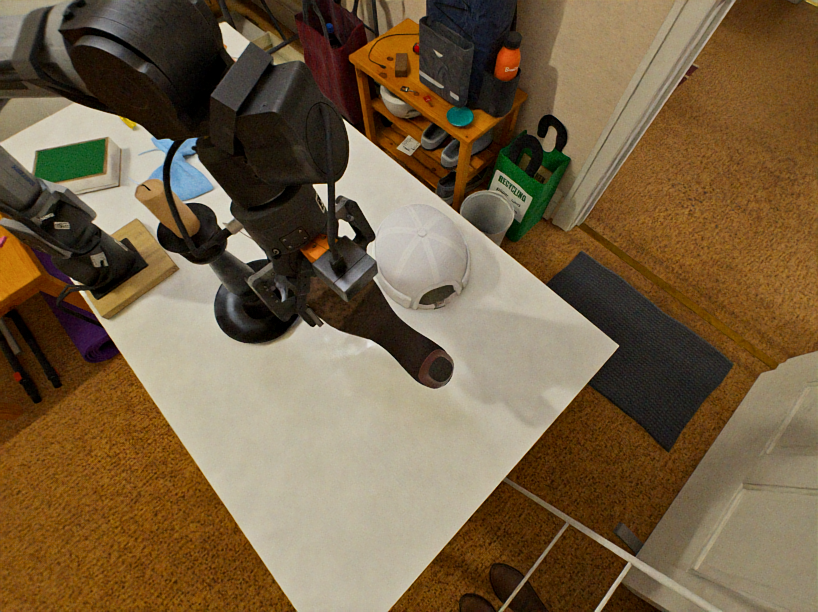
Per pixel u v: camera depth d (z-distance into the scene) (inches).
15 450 52.81
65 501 50.31
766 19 84.87
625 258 62.61
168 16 8.50
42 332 59.32
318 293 17.18
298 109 9.43
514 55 42.01
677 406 53.54
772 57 80.24
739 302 59.53
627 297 59.84
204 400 23.89
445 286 26.62
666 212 66.02
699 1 32.74
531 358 24.60
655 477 50.37
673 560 41.14
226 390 24.11
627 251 63.23
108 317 25.87
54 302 55.99
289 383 24.22
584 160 52.95
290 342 25.25
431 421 23.22
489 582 46.28
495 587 45.18
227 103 9.03
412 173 70.02
